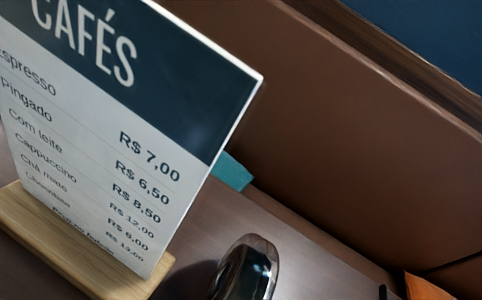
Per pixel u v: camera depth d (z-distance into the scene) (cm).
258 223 25.2
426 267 67.4
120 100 7.6
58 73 8.2
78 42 7.1
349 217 67.0
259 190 70.8
